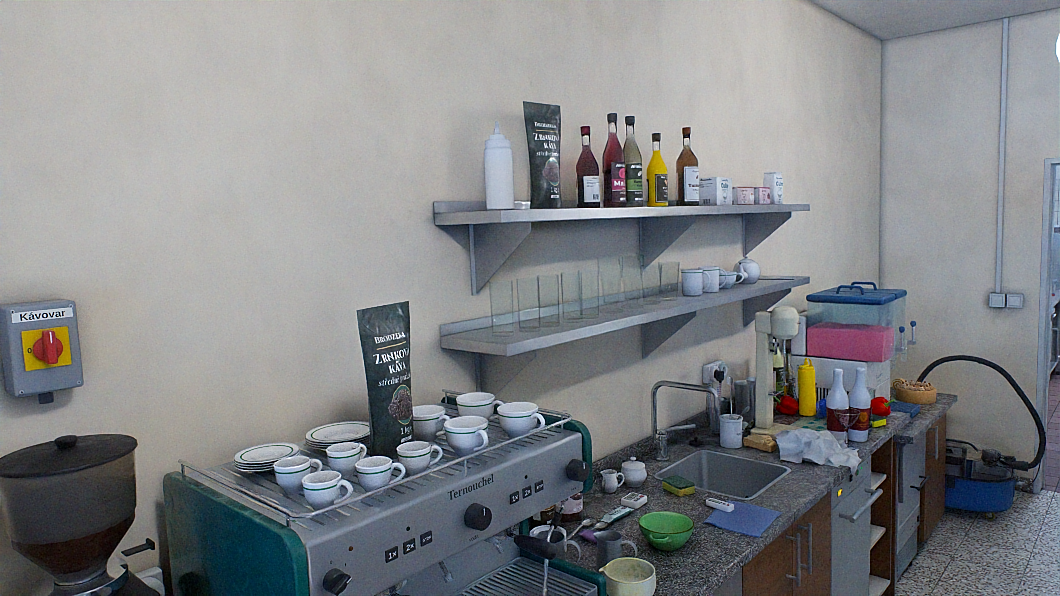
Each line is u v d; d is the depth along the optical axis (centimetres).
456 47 190.4
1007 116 425.8
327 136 162.3
